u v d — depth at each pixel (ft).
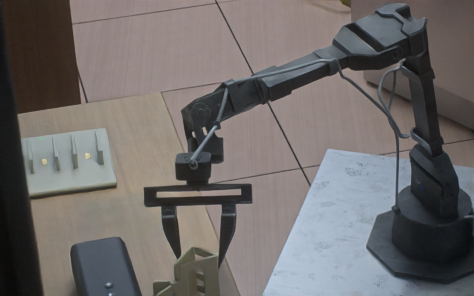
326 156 8.269
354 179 8.054
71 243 6.901
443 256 7.296
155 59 11.908
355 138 10.725
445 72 10.448
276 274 7.340
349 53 6.521
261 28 12.297
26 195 2.816
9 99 2.689
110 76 11.693
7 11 8.818
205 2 12.768
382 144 10.639
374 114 11.010
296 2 12.691
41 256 6.822
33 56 9.029
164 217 6.233
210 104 6.328
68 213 7.119
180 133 10.892
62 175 7.345
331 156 8.267
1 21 2.601
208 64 11.797
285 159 10.523
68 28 8.982
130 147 7.620
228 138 10.803
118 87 11.532
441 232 7.223
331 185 8.012
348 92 11.311
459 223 7.242
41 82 9.143
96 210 7.128
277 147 10.668
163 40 12.189
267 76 6.400
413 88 6.948
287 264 7.408
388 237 7.523
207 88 11.461
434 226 7.210
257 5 12.674
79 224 7.034
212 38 12.184
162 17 12.557
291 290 7.223
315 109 11.109
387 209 7.791
